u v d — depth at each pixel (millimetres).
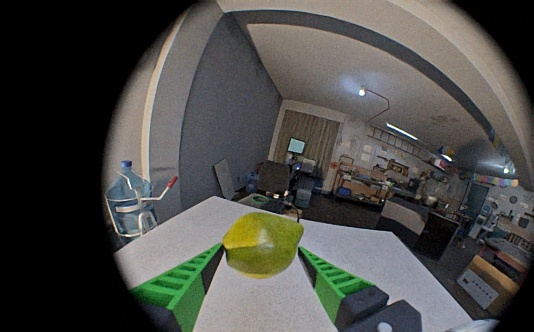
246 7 433
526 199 1376
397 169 3795
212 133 1207
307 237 590
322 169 3748
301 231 135
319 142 3519
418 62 891
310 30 865
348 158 3794
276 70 1781
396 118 2617
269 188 1547
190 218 397
